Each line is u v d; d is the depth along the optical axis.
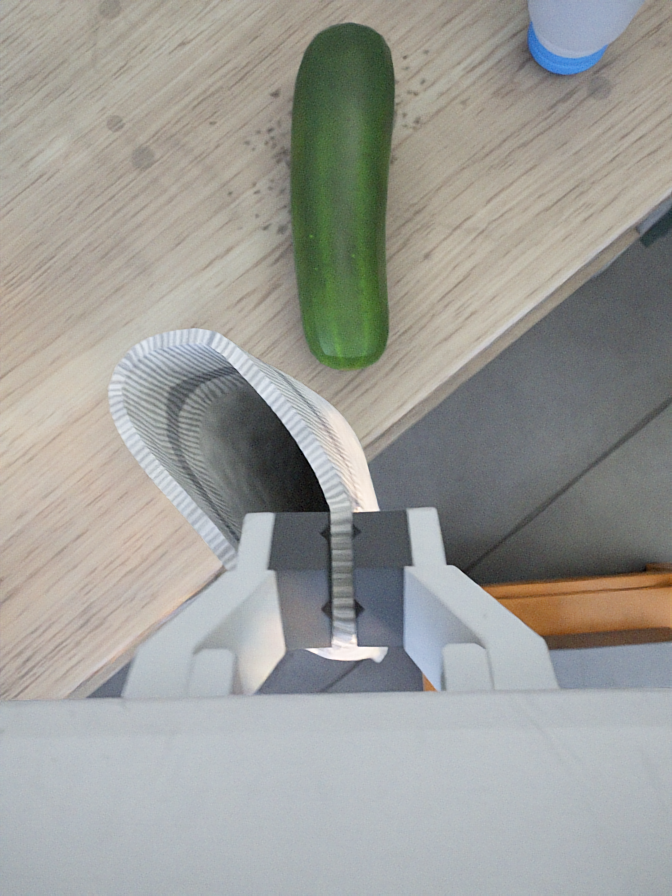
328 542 0.124
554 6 0.306
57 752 0.077
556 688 0.090
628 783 0.071
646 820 0.068
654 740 0.074
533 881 0.064
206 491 0.181
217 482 0.195
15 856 0.068
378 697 0.082
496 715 0.078
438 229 0.356
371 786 0.072
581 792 0.070
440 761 0.074
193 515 0.151
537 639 0.097
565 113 0.357
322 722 0.079
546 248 0.353
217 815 0.070
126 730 0.079
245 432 0.220
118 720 0.080
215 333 0.161
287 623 0.120
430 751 0.075
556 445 1.238
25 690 0.347
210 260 0.359
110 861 0.067
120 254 0.361
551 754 0.074
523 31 0.361
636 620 1.065
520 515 1.232
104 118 0.367
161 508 0.351
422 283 0.354
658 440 1.231
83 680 0.348
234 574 0.113
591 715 0.078
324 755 0.075
